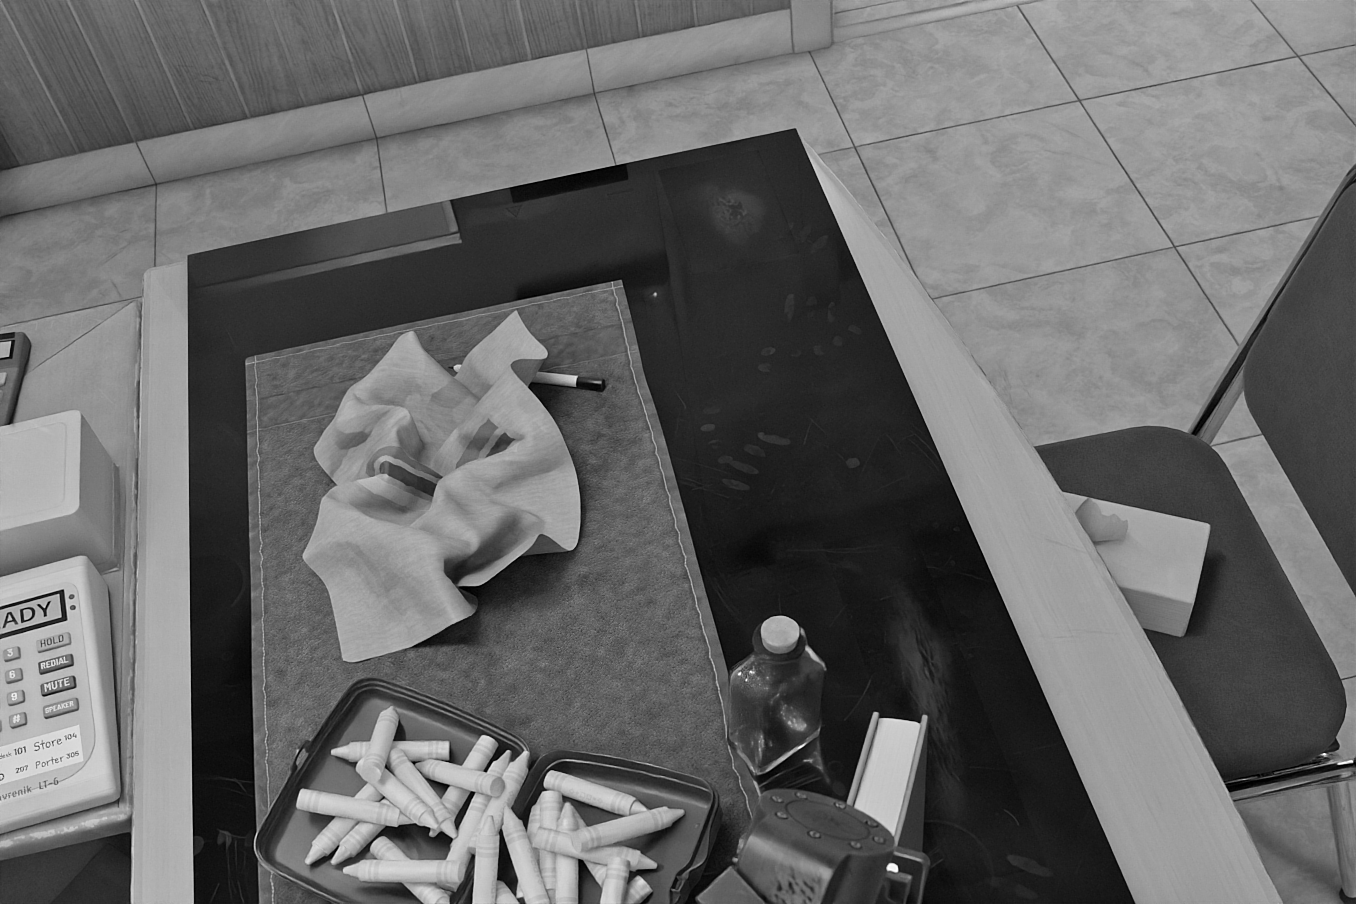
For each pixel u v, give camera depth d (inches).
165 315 57.27
